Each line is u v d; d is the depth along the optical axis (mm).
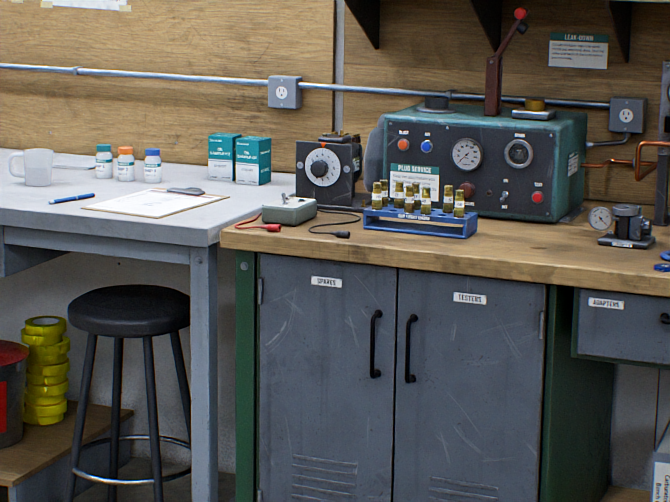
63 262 4670
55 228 3740
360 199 3883
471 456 3463
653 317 3238
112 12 4409
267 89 4269
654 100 3864
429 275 3415
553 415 3422
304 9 4179
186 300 3973
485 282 3367
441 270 3377
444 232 3536
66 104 4530
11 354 4304
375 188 3580
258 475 3715
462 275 3385
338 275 3501
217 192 4011
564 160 3684
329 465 3608
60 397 4524
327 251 3475
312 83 4184
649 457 4079
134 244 3720
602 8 3868
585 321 3297
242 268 3605
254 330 3637
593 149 3949
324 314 3534
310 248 3490
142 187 4065
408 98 4115
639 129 3846
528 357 3363
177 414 4621
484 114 3779
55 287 4699
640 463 4091
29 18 4520
